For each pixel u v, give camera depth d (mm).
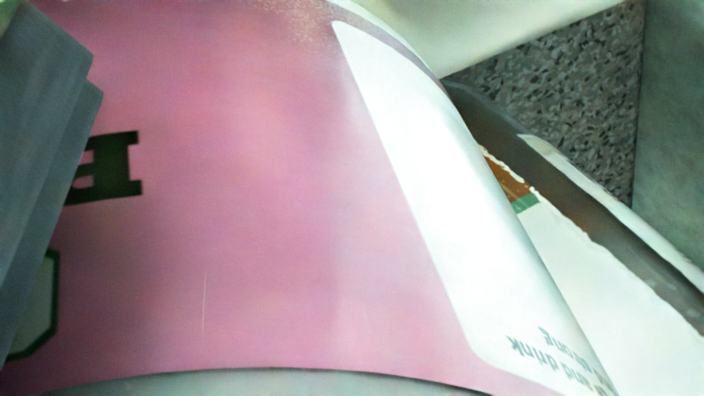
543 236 294
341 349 80
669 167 407
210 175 93
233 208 90
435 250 93
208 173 93
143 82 103
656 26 380
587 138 392
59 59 79
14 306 65
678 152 399
